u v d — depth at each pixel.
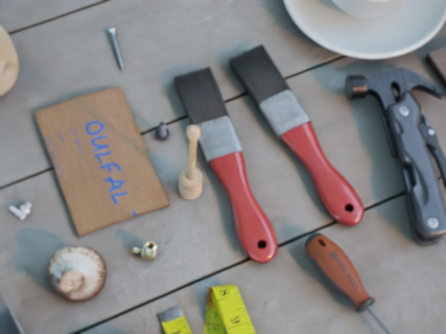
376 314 0.844
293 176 0.900
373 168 0.907
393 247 0.872
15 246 0.859
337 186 0.880
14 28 0.959
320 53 0.961
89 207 0.872
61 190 0.884
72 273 0.812
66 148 0.897
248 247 0.853
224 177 0.882
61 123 0.908
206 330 0.831
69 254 0.823
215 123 0.905
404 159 0.880
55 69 0.940
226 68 0.949
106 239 0.865
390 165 0.909
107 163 0.889
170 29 0.966
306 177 0.900
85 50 0.951
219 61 0.952
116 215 0.868
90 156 0.893
